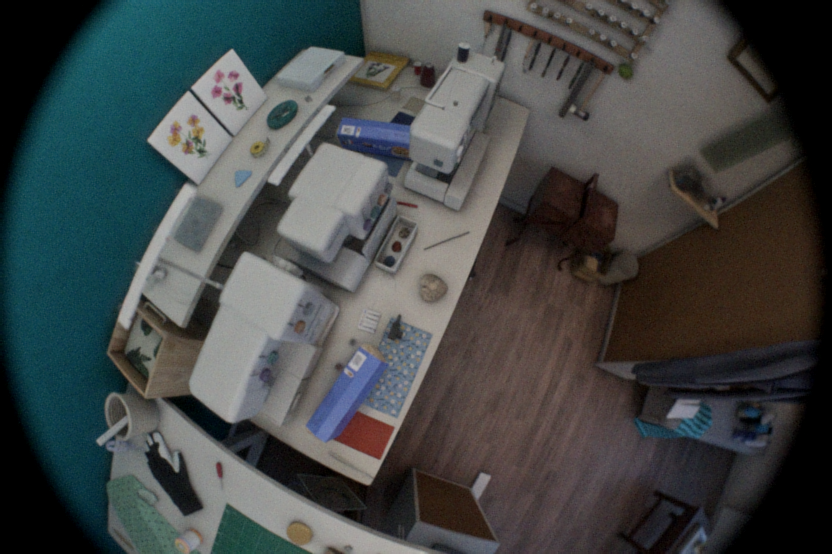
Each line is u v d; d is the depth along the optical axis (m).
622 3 0.456
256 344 0.511
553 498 1.382
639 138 0.897
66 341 0.369
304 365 0.701
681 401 1.037
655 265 1.329
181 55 0.412
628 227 1.408
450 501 1.111
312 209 0.612
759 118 0.399
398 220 0.882
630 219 1.344
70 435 0.362
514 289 1.713
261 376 0.539
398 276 0.861
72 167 0.290
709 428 1.058
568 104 0.933
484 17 0.761
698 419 1.074
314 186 0.625
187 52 0.421
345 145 0.930
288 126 0.679
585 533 1.291
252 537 0.486
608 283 1.672
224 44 0.503
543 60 0.838
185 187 0.366
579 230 1.271
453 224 0.906
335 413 0.651
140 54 0.312
